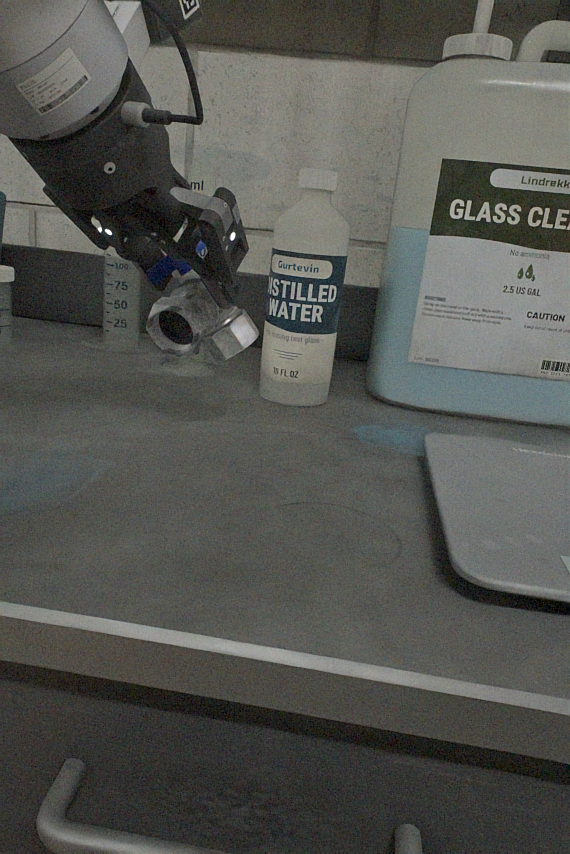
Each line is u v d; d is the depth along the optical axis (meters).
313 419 0.571
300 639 0.279
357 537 0.371
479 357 0.596
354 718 0.272
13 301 0.857
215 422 0.537
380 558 0.351
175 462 0.448
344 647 0.277
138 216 0.391
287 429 0.538
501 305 0.581
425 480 0.462
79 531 0.347
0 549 0.323
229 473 0.439
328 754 0.303
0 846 0.348
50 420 0.503
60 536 0.340
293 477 0.443
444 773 0.297
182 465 0.444
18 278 0.847
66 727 0.320
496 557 0.327
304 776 0.309
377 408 0.623
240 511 0.387
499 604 0.320
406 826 0.307
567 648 0.292
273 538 0.360
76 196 0.360
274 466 0.459
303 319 0.575
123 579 0.308
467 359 0.598
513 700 0.260
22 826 0.342
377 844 0.314
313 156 0.806
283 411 0.585
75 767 0.320
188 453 0.466
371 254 0.829
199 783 0.319
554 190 0.549
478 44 0.576
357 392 0.672
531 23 0.736
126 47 0.330
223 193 0.377
